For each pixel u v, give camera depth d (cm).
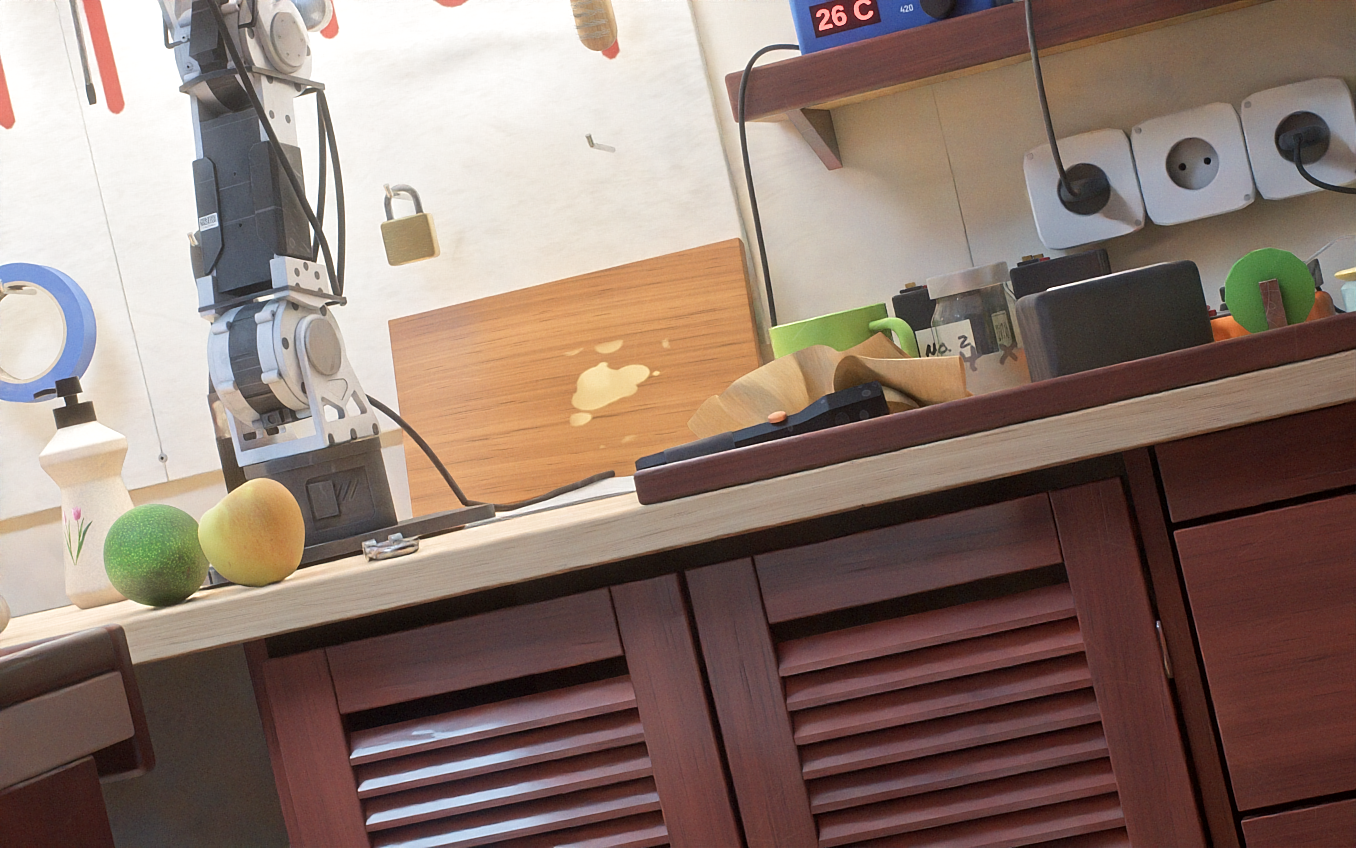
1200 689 230.3
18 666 127.0
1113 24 272.0
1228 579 227.6
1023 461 227.7
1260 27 283.5
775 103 278.2
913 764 234.2
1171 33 285.0
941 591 290.5
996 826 233.0
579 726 239.0
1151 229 286.5
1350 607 226.0
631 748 238.4
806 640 235.3
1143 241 286.7
